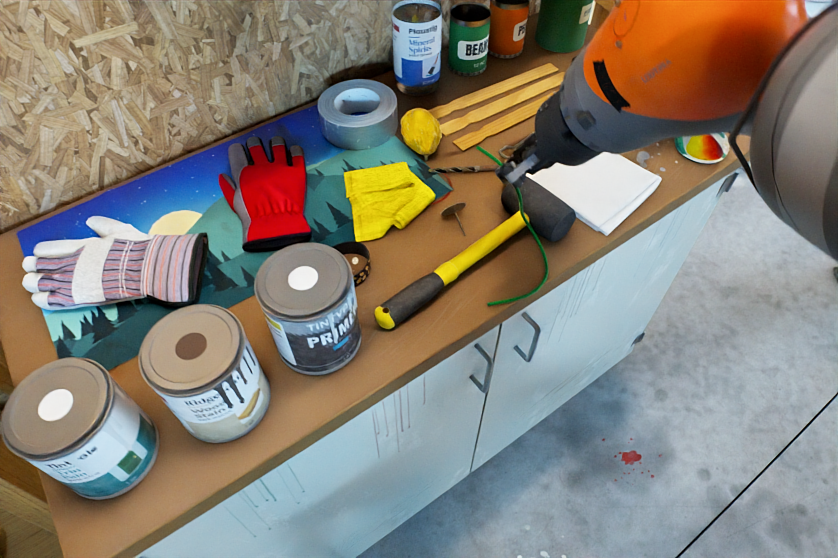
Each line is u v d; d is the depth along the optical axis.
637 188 0.869
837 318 1.771
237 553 0.830
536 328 0.855
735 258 1.925
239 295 0.761
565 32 1.086
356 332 0.688
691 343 1.721
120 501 0.597
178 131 0.929
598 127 0.471
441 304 0.752
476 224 0.839
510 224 0.793
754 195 2.112
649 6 0.371
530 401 1.268
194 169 0.917
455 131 0.968
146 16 0.780
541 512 1.424
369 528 1.176
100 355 0.705
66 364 0.556
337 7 0.952
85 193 0.900
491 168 0.902
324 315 0.598
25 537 0.942
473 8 1.037
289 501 0.814
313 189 0.882
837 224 0.243
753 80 0.362
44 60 0.738
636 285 1.158
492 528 1.401
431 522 1.412
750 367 1.668
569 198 0.857
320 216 0.847
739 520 1.402
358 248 0.795
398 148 0.944
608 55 0.420
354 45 1.024
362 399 0.671
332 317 0.611
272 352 0.709
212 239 0.823
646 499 1.439
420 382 0.808
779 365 1.671
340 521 1.024
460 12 1.041
